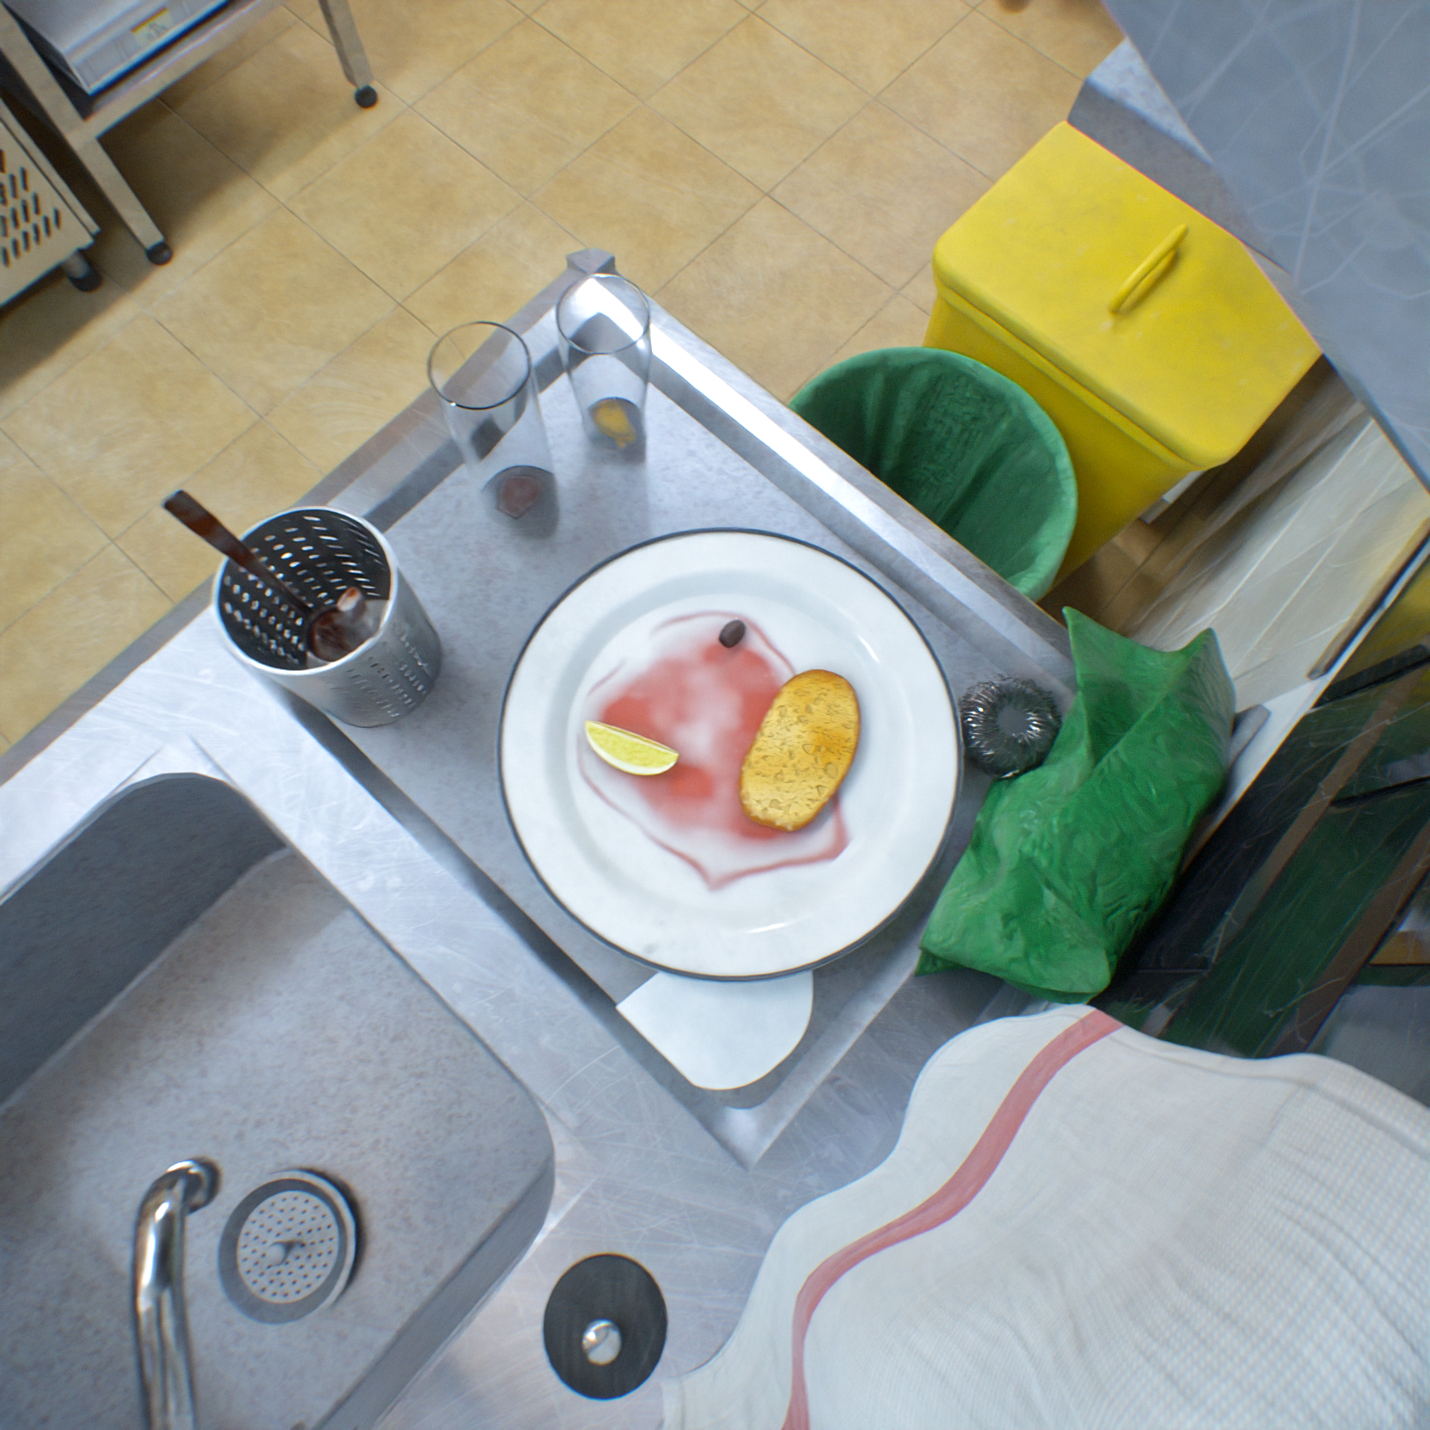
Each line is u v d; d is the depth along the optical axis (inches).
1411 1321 5.73
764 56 78.63
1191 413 42.61
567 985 23.92
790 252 73.14
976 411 46.57
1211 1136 7.91
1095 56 79.15
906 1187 12.86
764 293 72.04
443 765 25.92
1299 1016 13.35
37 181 59.69
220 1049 31.80
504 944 24.15
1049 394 46.78
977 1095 13.13
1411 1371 5.62
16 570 64.82
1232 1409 5.85
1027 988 21.61
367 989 32.41
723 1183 22.68
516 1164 30.95
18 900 24.86
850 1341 9.28
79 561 65.07
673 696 25.96
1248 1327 6.15
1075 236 45.25
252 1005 32.21
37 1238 30.15
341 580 25.75
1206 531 62.42
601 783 25.26
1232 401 42.82
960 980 24.07
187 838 29.12
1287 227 2.07
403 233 73.12
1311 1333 5.92
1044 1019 14.06
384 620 21.41
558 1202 22.54
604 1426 21.25
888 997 23.94
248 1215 30.21
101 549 65.34
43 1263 29.95
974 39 79.48
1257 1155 7.22
